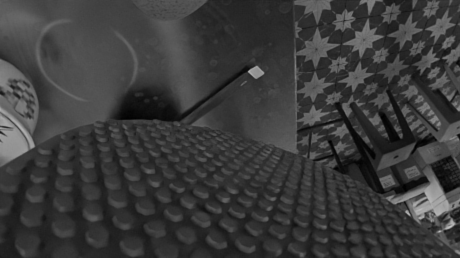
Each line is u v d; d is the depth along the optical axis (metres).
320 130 1.926
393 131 1.819
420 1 1.118
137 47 0.164
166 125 0.075
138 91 0.196
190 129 0.081
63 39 0.143
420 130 2.376
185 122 0.229
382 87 1.653
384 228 0.051
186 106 0.222
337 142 2.144
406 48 1.386
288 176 0.067
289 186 0.060
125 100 0.200
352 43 1.290
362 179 2.455
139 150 0.051
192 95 0.213
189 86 0.204
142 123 0.070
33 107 0.145
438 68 1.604
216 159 0.060
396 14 1.170
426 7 1.153
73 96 0.182
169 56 0.177
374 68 1.482
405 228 0.054
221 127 0.256
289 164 0.077
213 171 0.055
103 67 0.169
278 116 0.261
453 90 1.896
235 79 0.209
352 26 1.197
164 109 0.219
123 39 0.156
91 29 0.144
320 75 1.445
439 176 2.459
